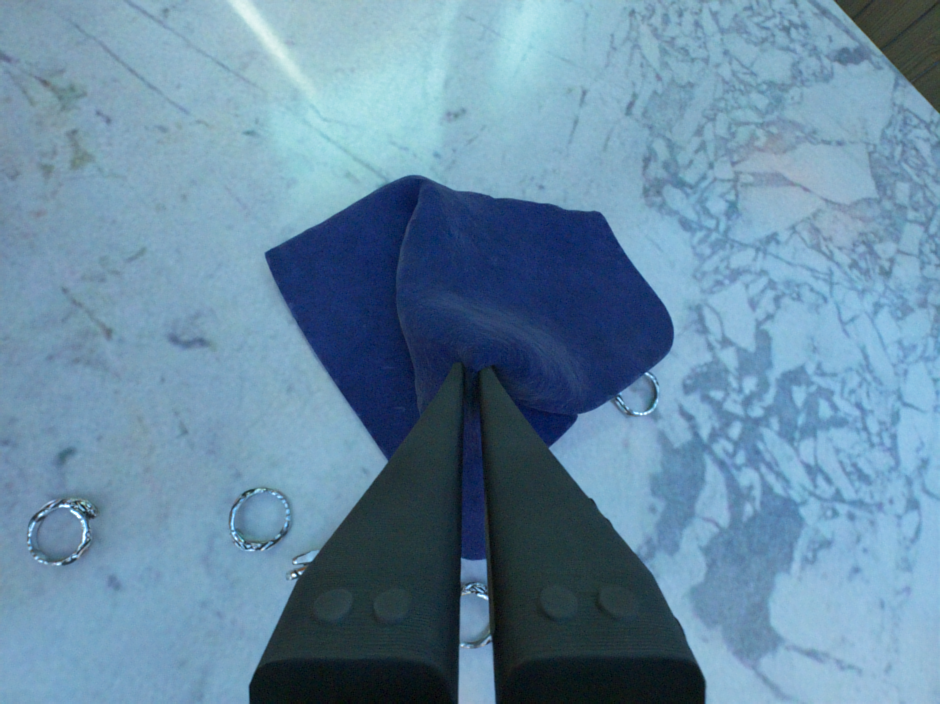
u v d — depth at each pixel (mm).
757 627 189
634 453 200
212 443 175
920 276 250
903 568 206
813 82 276
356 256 196
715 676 182
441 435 96
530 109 239
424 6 245
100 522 163
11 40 204
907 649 197
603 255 218
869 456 217
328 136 217
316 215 206
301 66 224
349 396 185
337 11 236
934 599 204
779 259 239
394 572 56
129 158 199
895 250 252
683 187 241
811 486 209
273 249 191
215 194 201
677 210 237
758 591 193
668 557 191
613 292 216
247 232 199
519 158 230
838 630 194
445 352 160
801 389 221
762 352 223
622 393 206
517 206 217
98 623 156
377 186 214
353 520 67
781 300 232
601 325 210
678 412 208
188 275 190
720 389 214
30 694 148
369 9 239
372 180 214
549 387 172
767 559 197
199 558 165
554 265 214
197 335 185
